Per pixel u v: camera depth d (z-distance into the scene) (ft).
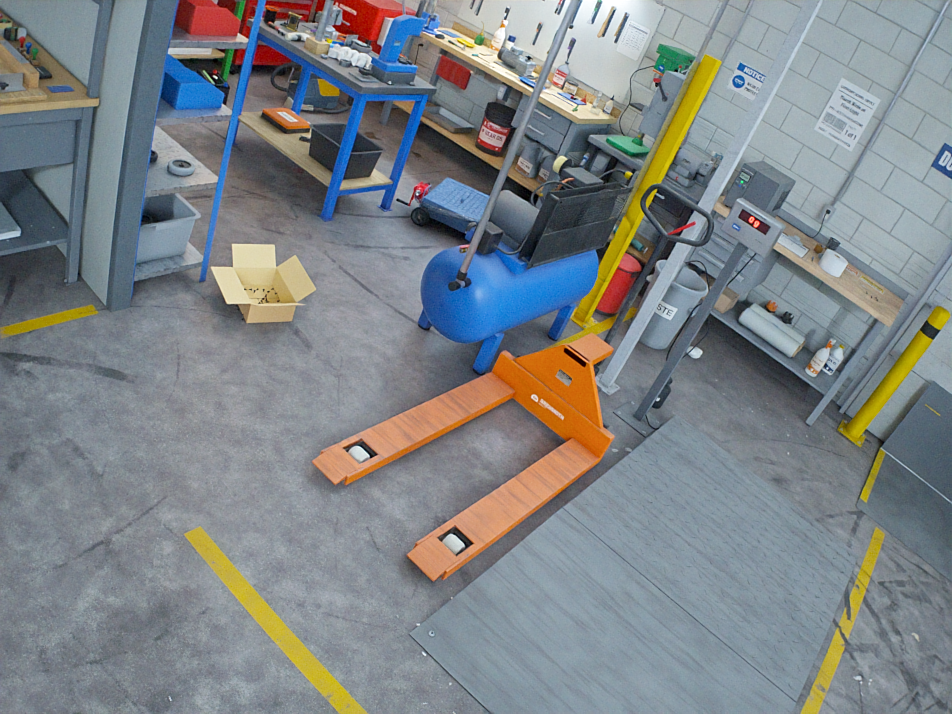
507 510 9.551
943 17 12.765
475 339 11.537
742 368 16.083
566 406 11.262
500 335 11.838
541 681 7.789
